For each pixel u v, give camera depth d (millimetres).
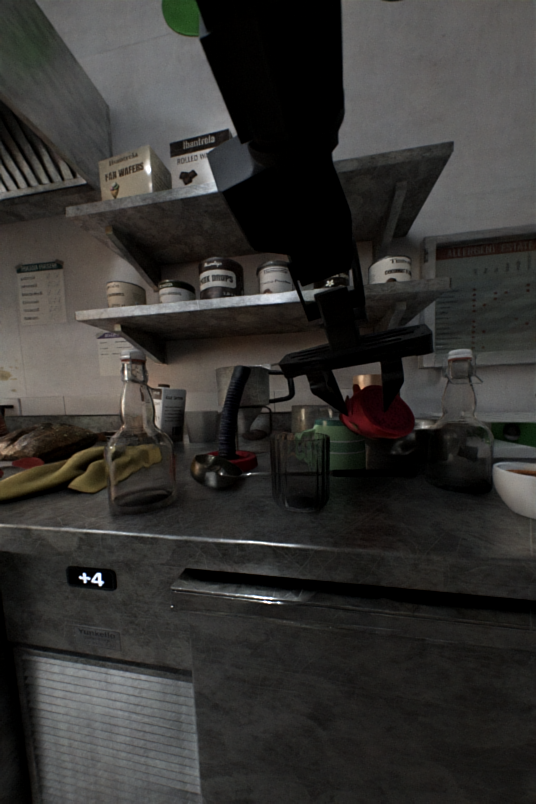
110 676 327
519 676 196
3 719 345
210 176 653
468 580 182
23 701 349
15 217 928
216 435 875
